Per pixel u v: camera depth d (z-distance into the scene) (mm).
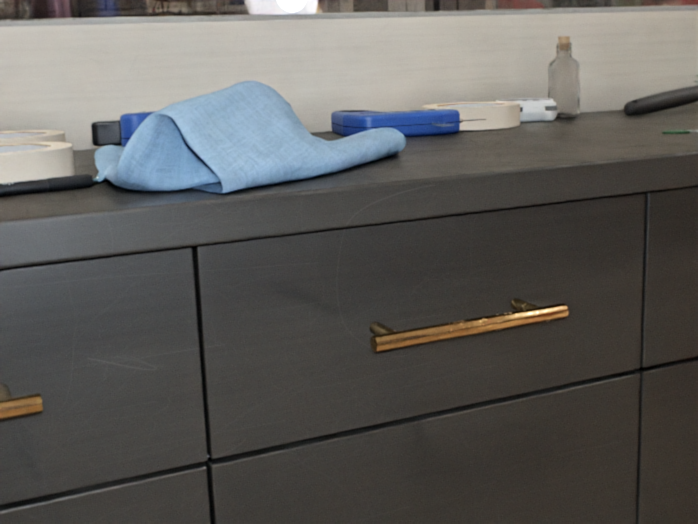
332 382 733
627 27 1331
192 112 661
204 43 1088
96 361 654
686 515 922
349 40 1161
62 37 1023
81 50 1034
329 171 744
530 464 830
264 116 727
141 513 687
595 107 1333
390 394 757
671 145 867
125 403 667
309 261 707
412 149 918
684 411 896
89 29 1033
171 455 689
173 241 639
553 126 1113
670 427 892
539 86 1288
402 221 735
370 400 750
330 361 729
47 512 658
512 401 810
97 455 666
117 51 1050
